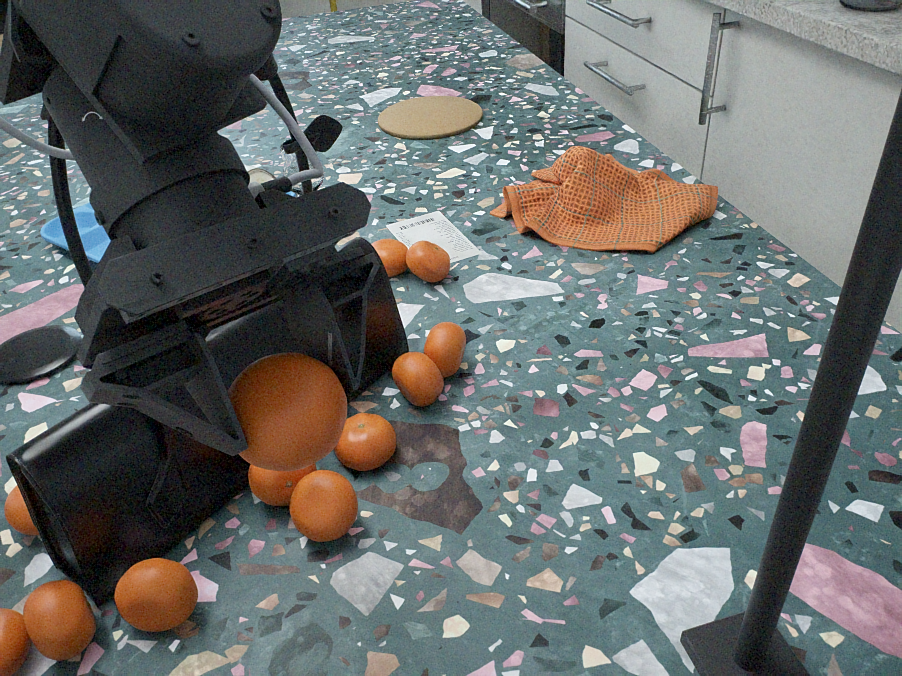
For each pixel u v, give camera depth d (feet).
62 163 1.335
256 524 1.939
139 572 1.634
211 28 0.800
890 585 1.677
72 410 2.355
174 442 1.756
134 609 1.625
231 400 1.013
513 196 3.106
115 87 0.845
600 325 2.526
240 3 0.833
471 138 3.900
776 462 1.989
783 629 1.610
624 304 2.614
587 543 1.822
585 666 1.574
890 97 2.863
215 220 0.949
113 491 1.698
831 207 3.301
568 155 3.112
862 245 0.926
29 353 2.562
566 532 1.853
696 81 4.075
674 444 2.065
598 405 2.212
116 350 0.893
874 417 2.097
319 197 0.977
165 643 1.683
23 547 1.929
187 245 0.868
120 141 0.935
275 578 1.802
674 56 4.227
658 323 2.513
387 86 4.655
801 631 1.604
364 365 2.262
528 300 2.674
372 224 3.213
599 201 3.043
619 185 3.130
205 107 0.878
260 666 1.623
